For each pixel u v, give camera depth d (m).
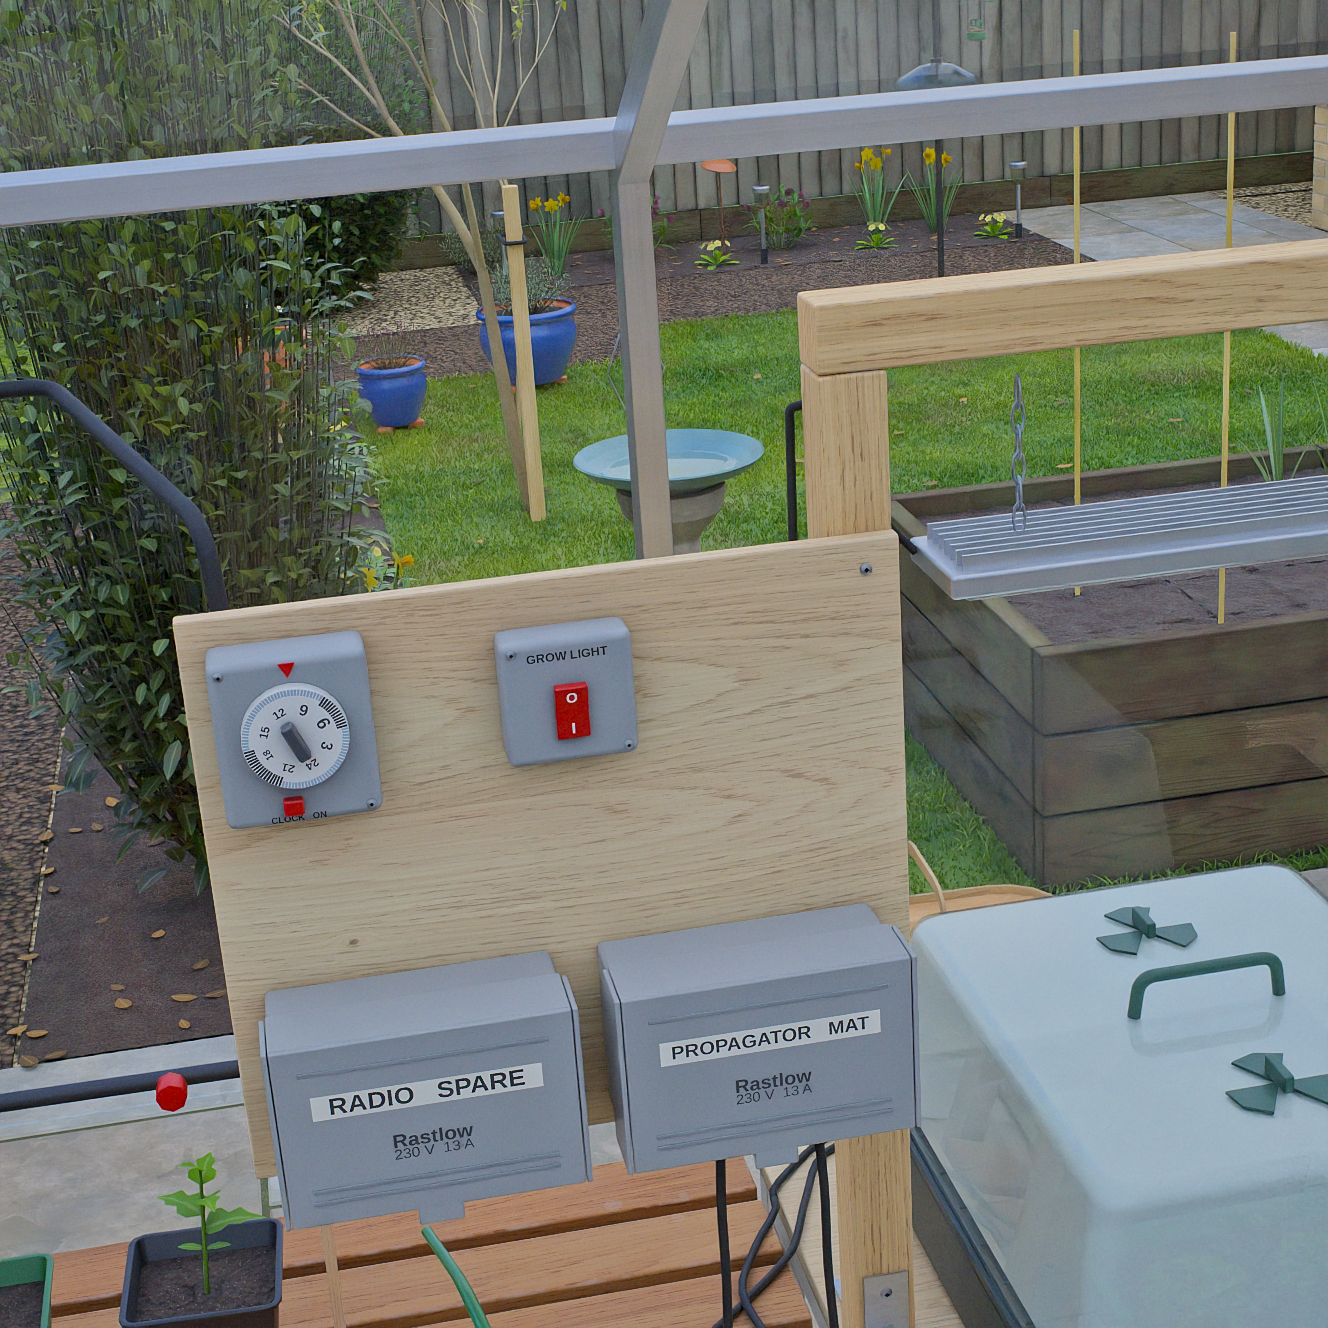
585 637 1.330
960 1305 1.624
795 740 1.413
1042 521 1.449
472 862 1.397
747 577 1.370
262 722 1.286
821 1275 1.704
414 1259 1.758
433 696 1.356
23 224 1.545
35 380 1.557
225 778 1.306
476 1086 1.341
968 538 1.428
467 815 1.386
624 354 1.678
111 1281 1.755
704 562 1.361
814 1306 1.732
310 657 1.292
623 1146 1.391
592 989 1.443
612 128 1.602
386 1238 1.787
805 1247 1.739
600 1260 1.741
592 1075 1.464
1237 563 1.423
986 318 1.360
